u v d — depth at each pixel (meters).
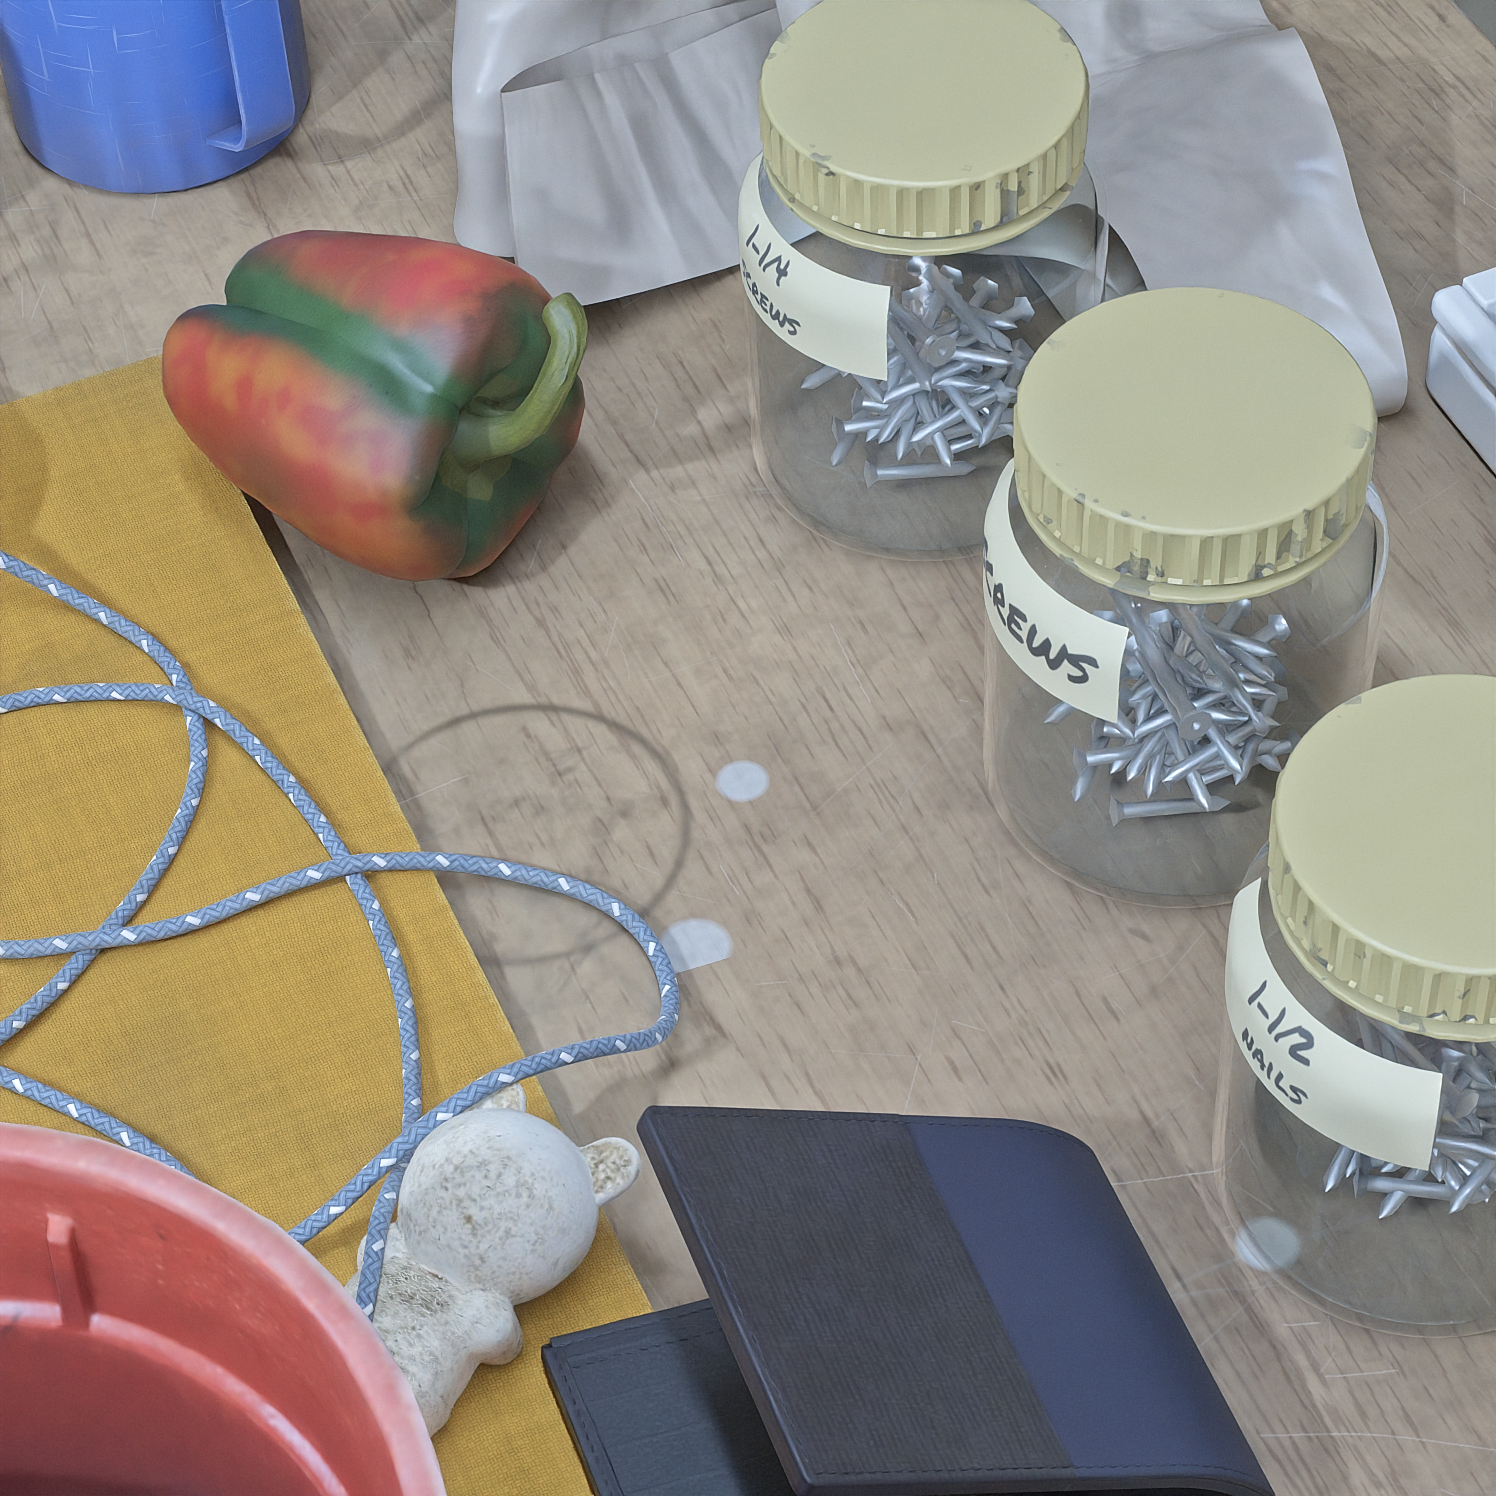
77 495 0.908
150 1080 0.794
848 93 0.829
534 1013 0.809
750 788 0.848
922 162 0.813
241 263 0.881
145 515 0.902
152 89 0.958
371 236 0.871
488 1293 0.730
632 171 0.939
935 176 0.810
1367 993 0.681
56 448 0.918
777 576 0.890
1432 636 0.870
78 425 0.923
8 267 0.970
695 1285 0.763
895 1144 0.720
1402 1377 0.743
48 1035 0.803
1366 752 0.701
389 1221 0.738
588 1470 0.722
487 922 0.826
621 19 0.953
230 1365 0.602
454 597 0.889
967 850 0.834
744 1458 0.724
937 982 0.810
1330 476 0.747
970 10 0.846
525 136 0.912
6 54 0.972
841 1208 0.699
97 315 0.957
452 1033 0.799
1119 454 0.754
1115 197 0.915
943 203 0.812
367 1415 0.562
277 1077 0.794
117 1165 0.581
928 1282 0.695
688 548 0.897
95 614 0.876
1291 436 0.755
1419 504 0.897
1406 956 0.670
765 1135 0.705
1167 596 0.753
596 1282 0.758
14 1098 0.792
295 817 0.840
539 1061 0.757
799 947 0.818
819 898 0.826
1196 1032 0.799
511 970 0.817
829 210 0.823
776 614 0.882
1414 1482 0.728
